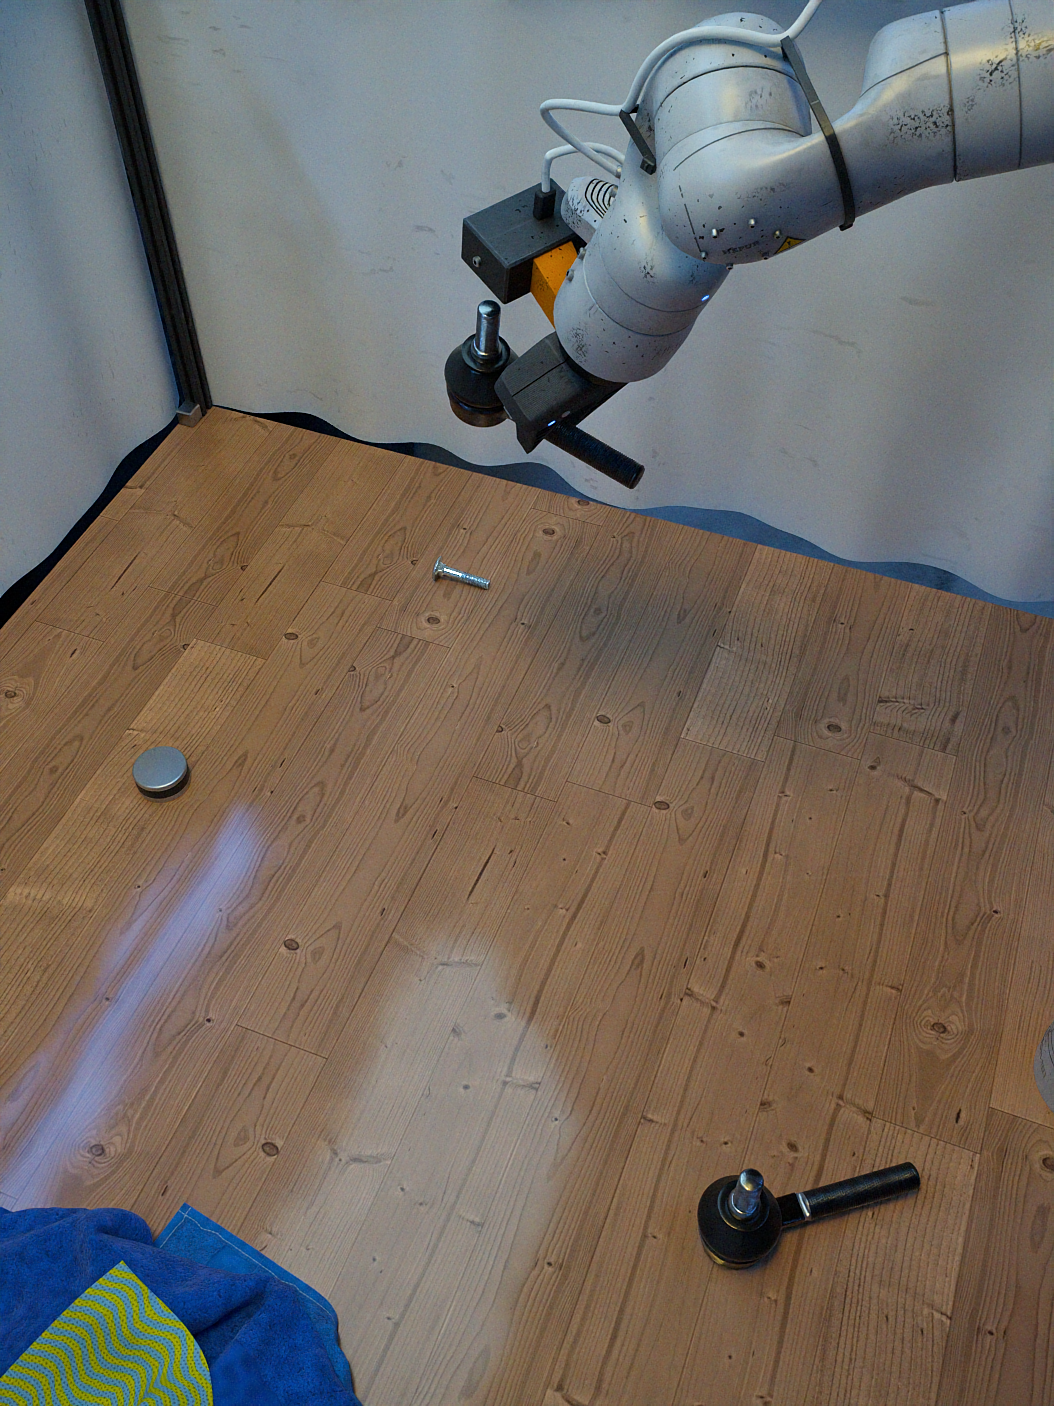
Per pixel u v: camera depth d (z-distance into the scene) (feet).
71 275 4.047
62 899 3.459
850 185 1.900
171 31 3.733
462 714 3.838
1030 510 3.845
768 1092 3.113
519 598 4.128
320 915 3.422
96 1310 2.646
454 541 4.291
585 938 3.374
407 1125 3.070
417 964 3.331
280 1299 2.718
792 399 3.942
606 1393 2.712
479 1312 2.812
